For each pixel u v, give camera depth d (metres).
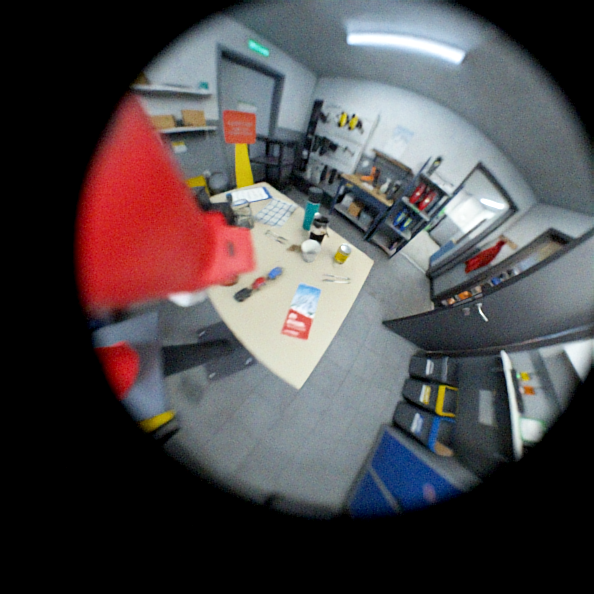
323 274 0.493
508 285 0.260
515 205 0.631
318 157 1.830
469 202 2.609
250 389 0.366
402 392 0.643
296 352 0.268
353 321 1.063
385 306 1.320
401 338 1.094
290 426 0.281
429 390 0.484
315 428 0.316
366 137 1.266
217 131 0.638
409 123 0.947
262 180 1.696
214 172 0.977
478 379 0.344
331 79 0.843
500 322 0.333
